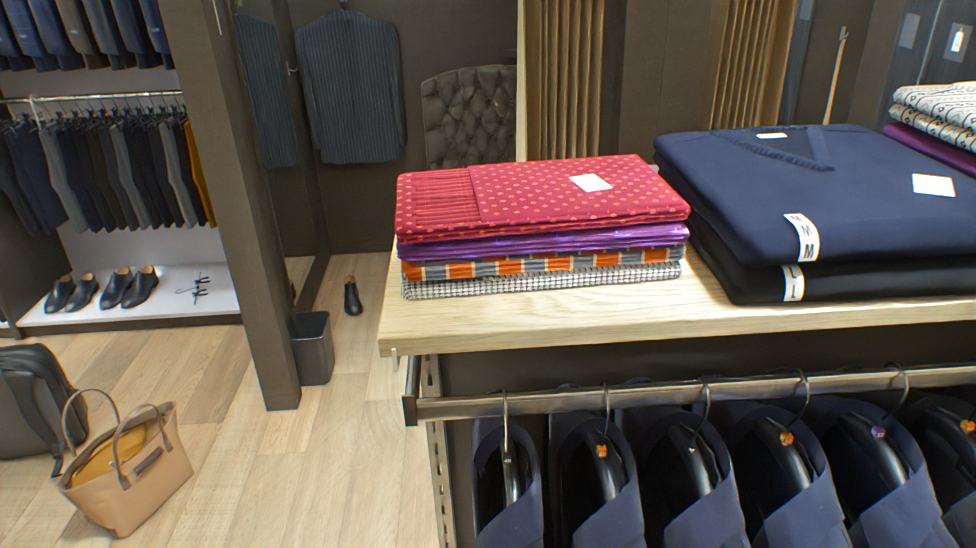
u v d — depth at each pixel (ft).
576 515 3.625
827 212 2.005
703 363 3.561
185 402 9.151
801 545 2.293
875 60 11.395
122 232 11.883
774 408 2.731
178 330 10.822
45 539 7.152
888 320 2.055
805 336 3.512
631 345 3.475
